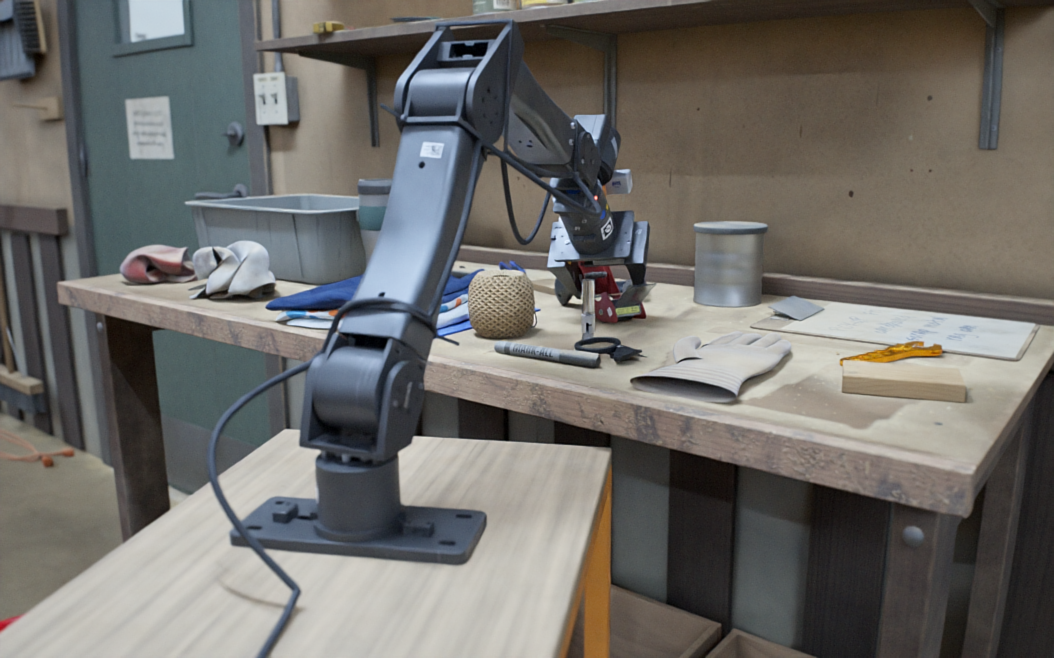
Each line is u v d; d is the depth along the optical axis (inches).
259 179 85.66
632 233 43.77
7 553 92.00
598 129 41.48
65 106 108.14
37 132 115.93
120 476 63.96
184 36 90.32
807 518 56.83
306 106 80.49
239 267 52.65
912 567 28.89
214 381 98.80
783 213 54.25
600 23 53.48
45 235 117.66
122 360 62.64
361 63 73.40
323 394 25.68
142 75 97.19
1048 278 45.75
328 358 26.06
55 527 98.80
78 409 121.39
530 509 28.58
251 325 46.79
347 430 27.17
